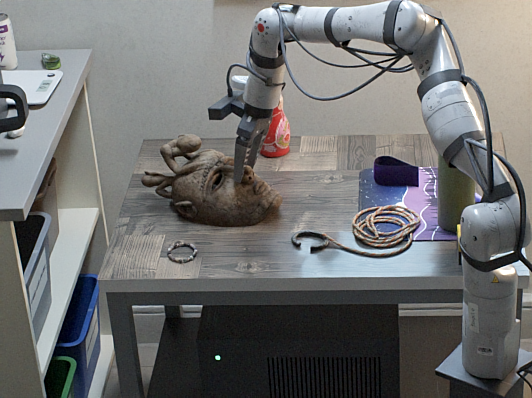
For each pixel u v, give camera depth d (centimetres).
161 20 305.5
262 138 267.1
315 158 290.1
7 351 261.4
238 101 263.0
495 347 220.5
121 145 323.8
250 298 253.2
